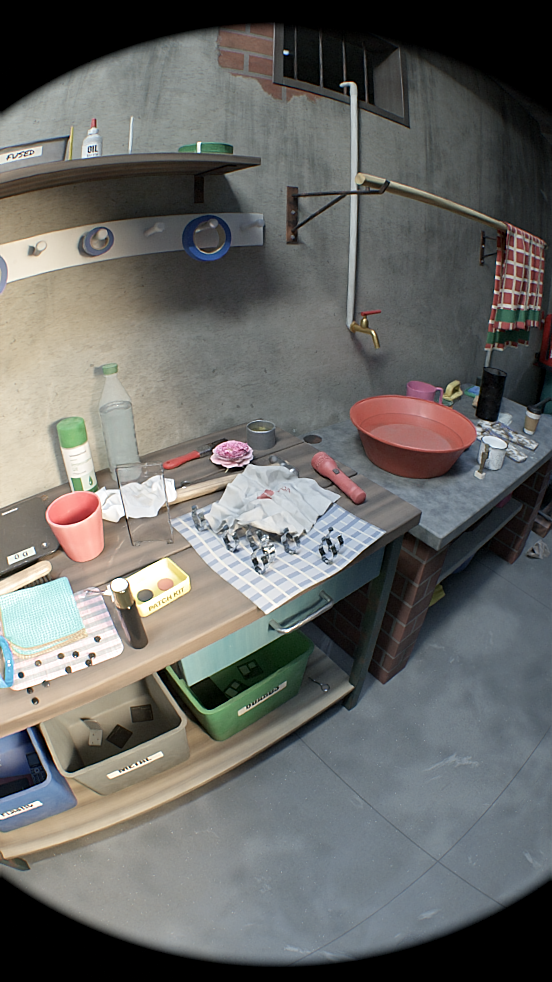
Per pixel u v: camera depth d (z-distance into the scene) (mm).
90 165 517
